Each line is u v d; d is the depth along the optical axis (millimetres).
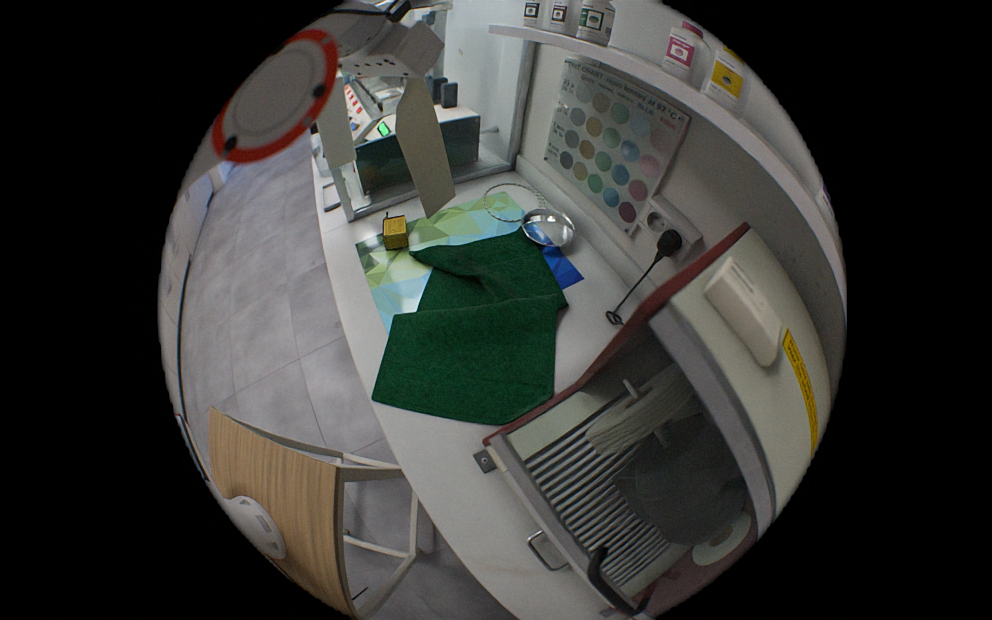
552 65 492
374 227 655
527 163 751
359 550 865
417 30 170
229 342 1282
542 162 718
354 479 413
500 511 380
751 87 161
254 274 1572
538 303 557
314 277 1609
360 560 831
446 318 522
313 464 346
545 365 514
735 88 137
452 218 686
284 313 1455
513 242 656
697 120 309
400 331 511
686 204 419
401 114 313
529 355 521
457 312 530
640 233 550
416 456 414
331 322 1468
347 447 1145
